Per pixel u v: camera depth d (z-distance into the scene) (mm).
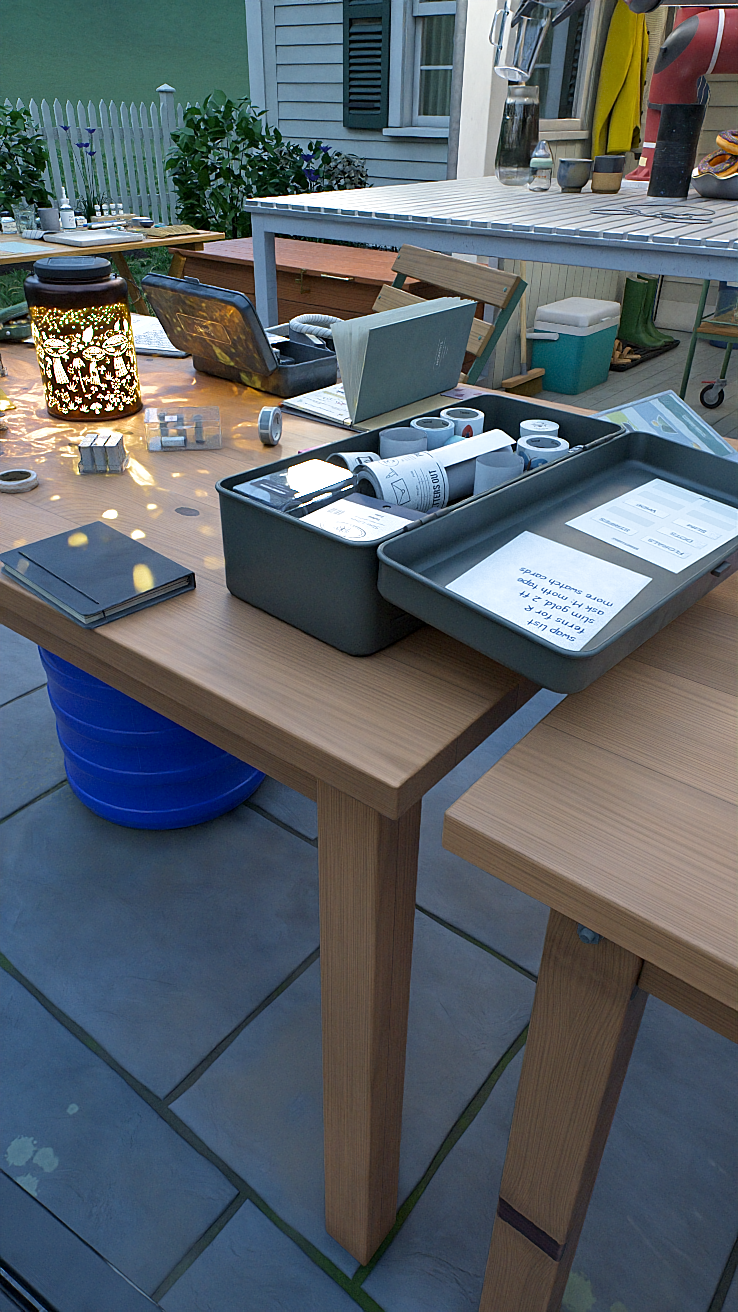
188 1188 1009
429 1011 1207
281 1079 1121
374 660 599
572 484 708
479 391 1151
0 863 1433
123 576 669
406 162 5624
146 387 1171
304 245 3576
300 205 2004
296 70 5847
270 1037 1171
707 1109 1099
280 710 547
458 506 604
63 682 1346
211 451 959
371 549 555
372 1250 942
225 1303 916
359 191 2349
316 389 1163
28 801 1561
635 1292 931
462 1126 1078
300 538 585
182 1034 1173
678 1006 501
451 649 612
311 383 1151
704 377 4127
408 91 5469
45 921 1333
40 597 665
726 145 2170
